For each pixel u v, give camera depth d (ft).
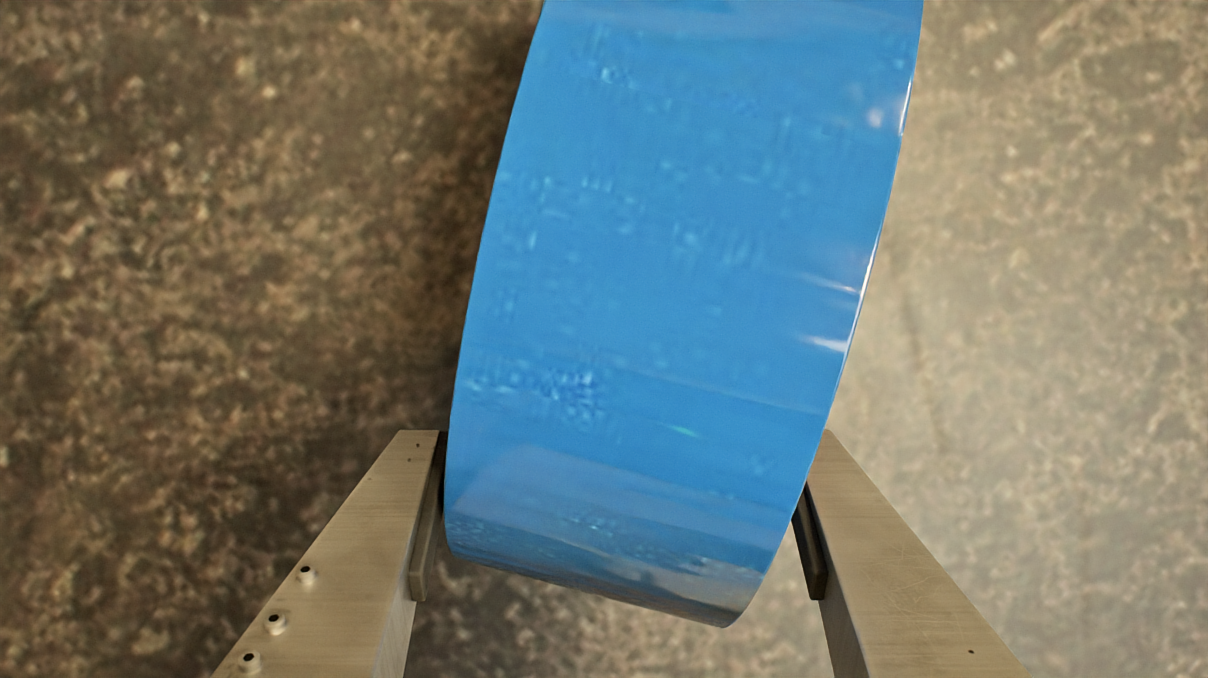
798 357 0.389
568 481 0.430
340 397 0.966
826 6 0.406
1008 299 0.967
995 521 0.986
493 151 0.948
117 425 0.965
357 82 0.941
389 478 0.485
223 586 0.979
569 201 0.387
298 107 0.942
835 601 0.427
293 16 0.935
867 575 0.423
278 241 0.952
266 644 0.386
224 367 0.961
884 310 0.966
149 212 0.948
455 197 0.951
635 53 0.393
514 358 0.403
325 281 0.956
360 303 0.958
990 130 0.953
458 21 0.938
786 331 0.387
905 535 0.448
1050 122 0.954
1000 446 0.979
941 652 0.384
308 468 0.971
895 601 0.409
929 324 0.968
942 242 0.962
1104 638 0.997
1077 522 0.987
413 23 0.937
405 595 0.433
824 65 0.394
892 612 0.403
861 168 0.384
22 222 0.947
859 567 0.428
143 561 0.976
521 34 0.939
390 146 0.946
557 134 0.388
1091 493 0.985
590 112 0.388
